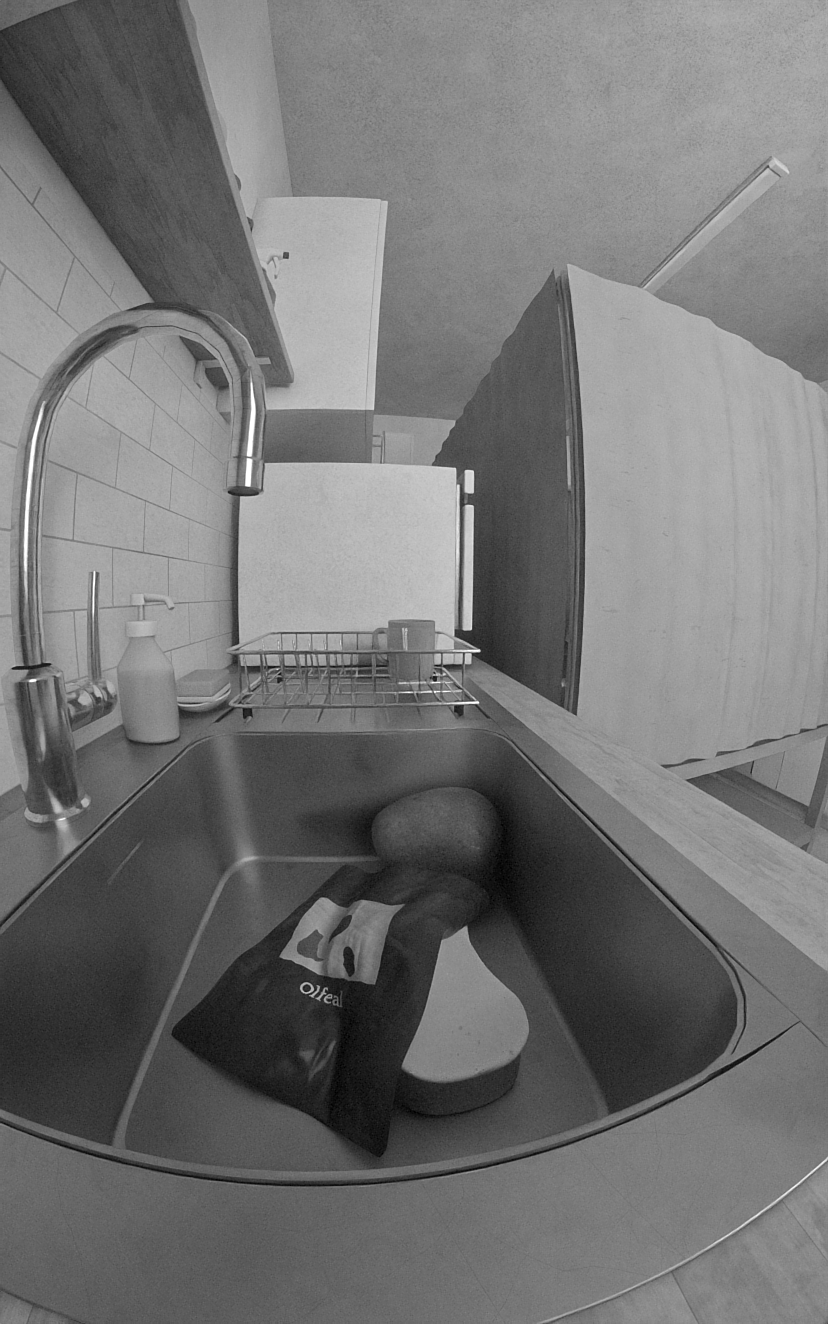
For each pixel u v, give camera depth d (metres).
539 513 0.791
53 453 0.268
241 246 0.320
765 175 0.530
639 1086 0.130
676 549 0.703
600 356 0.634
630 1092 0.134
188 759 0.355
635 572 0.690
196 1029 0.186
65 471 0.290
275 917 0.330
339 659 0.796
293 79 0.450
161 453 0.482
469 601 0.830
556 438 0.700
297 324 0.677
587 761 0.363
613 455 0.660
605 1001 0.186
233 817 0.408
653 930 0.168
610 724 0.722
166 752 0.341
